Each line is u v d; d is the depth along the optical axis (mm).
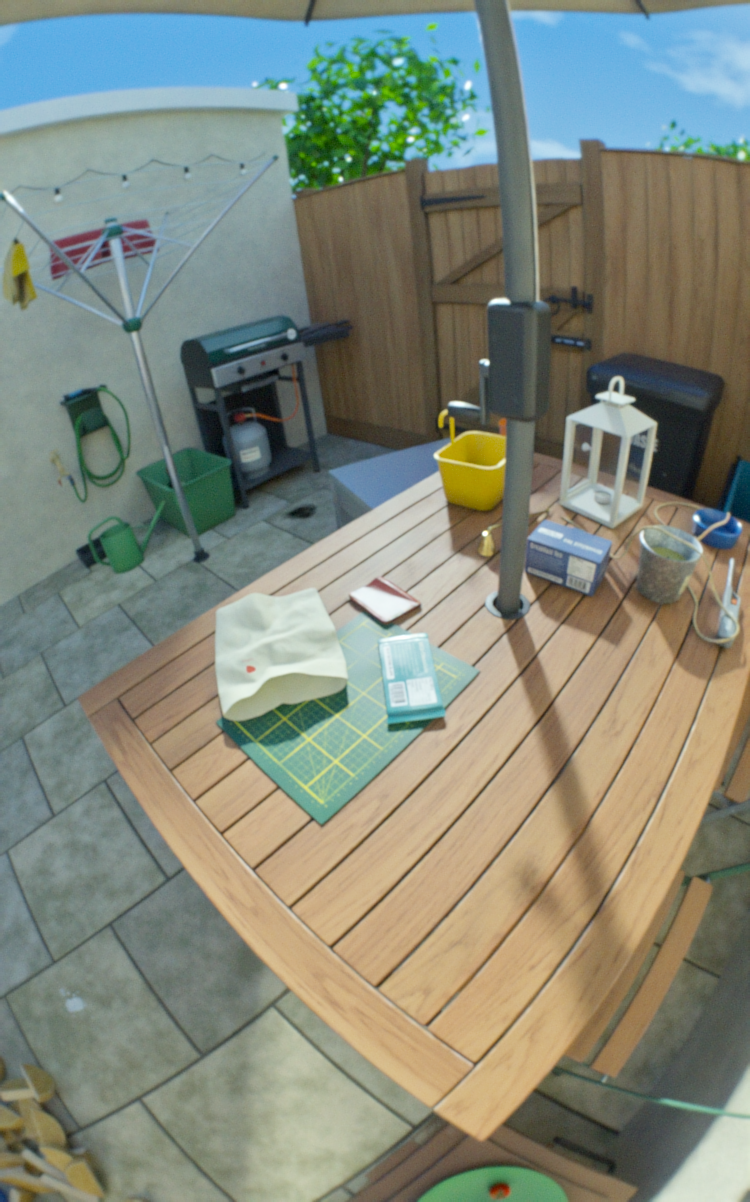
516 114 322
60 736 1525
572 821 464
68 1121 492
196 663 728
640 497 940
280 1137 554
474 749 559
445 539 928
